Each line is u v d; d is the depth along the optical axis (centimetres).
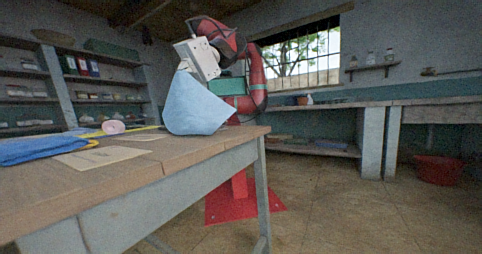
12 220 11.4
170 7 195.1
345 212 91.7
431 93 138.2
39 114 164.5
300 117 199.8
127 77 233.1
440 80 134.0
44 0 166.0
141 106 249.8
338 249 68.6
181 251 72.2
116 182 16.8
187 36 264.6
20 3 153.5
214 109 39.1
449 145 139.6
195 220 92.3
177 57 287.6
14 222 11.5
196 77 44.4
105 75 210.9
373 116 118.1
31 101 144.8
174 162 22.8
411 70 141.3
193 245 75.1
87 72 175.7
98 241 18.2
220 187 128.4
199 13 211.0
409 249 66.7
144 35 194.4
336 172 146.1
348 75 165.3
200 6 197.2
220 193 119.1
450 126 136.8
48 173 19.0
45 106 167.8
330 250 68.4
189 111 39.1
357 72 161.0
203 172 32.5
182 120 40.3
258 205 60.6
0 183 16.7
